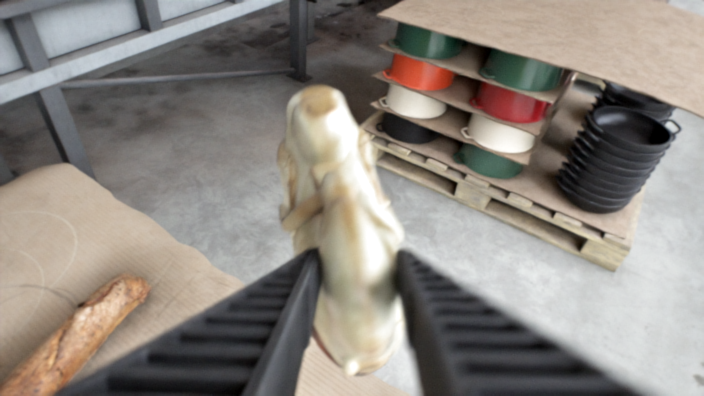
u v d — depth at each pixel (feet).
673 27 5.846
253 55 9.487
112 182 6.165
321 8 12.495
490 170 5.869
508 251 5.578
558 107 6.596
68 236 2.099
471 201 6.096
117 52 5.355
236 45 9.831
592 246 5.388
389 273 0.469
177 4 5.994
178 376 0.233
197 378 0.233
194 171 6.441
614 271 5.386
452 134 5.875
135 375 0.235
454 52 5.604
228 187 6.215
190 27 6.077
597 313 4.935
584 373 0.246
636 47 5.129
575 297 5.088
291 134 0.651
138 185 6.146
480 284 5.161
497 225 5.925
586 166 5.199
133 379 0.235
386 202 0.683
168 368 0.241
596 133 5.003
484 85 5.441
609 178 5.051
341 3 12.852
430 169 6.205
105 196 2.374
